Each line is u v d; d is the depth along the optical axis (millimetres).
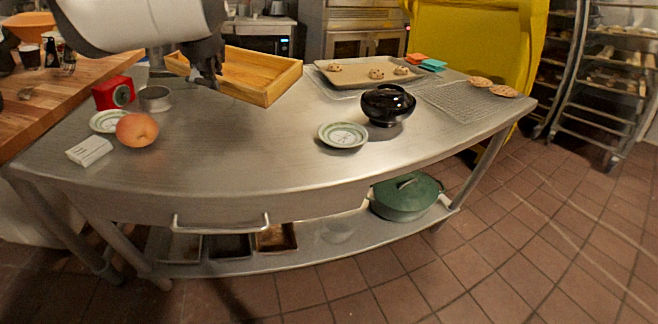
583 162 543
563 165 594
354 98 568
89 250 186
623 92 496
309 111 496
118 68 653
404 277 286
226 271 262
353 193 277
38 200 167
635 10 694
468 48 1082
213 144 339
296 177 266
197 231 179
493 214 473
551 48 1348
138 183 198
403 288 244
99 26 155
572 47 886
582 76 837
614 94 699
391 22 1979
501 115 382
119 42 169
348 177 264
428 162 296
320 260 322
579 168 519
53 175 150
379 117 390
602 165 457
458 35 1146
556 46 1344
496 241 332
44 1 1710
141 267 200
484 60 987
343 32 1825
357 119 455
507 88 473
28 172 135
